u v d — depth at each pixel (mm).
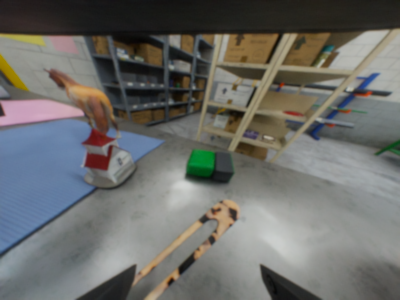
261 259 111
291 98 1136
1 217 115
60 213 127
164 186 173
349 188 216
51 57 1289
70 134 269
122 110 2057
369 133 2824
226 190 180
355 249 128
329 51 872
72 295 82
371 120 2685
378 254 126
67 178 163
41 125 292
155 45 2049
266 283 68
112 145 136
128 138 283
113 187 162
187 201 156
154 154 242
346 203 184
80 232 114
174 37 1995
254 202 166
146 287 89
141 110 2193
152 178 185
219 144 1693
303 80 1275
